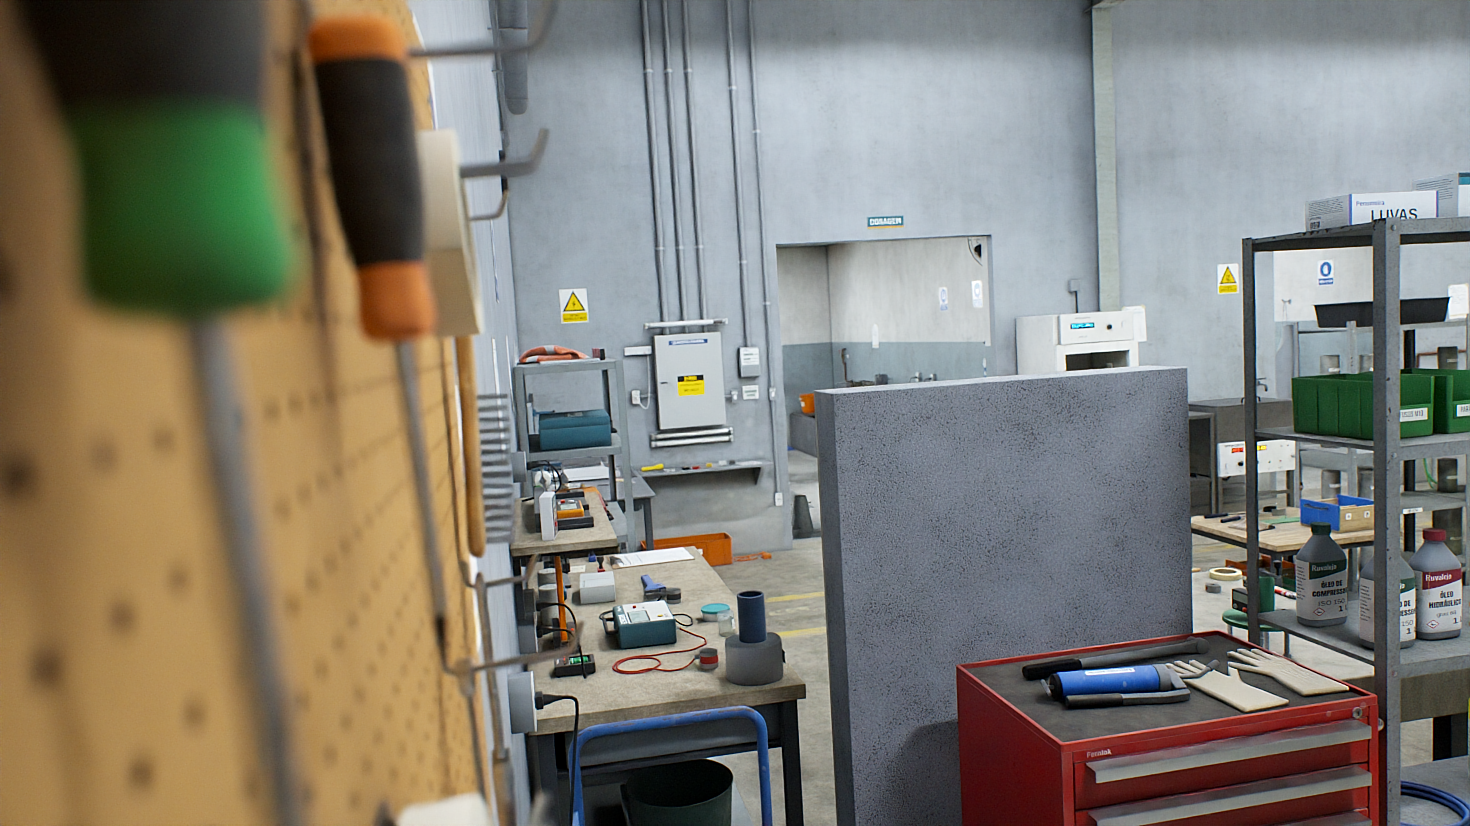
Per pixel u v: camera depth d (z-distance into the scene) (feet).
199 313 0.402
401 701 1.384
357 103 1.004
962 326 32.942
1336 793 6.343
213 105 0.391
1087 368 26.699
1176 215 27.177
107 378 0.510
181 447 0.608
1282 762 6.243
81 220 0.383
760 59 24.580
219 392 0.422
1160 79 26.778
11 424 0.413
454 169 1.637
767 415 25.296
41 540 0.430
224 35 0.391
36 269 0.445
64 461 0.457
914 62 25.373
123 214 0.381
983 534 7.791
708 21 24.257
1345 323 18.441
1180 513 8.128
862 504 7.572
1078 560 7.974
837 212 25.264
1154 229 27.076
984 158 25.945
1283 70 27.499
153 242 0.382
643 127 24.136
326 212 1.123
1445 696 9.001
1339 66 27.841
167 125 0.383
